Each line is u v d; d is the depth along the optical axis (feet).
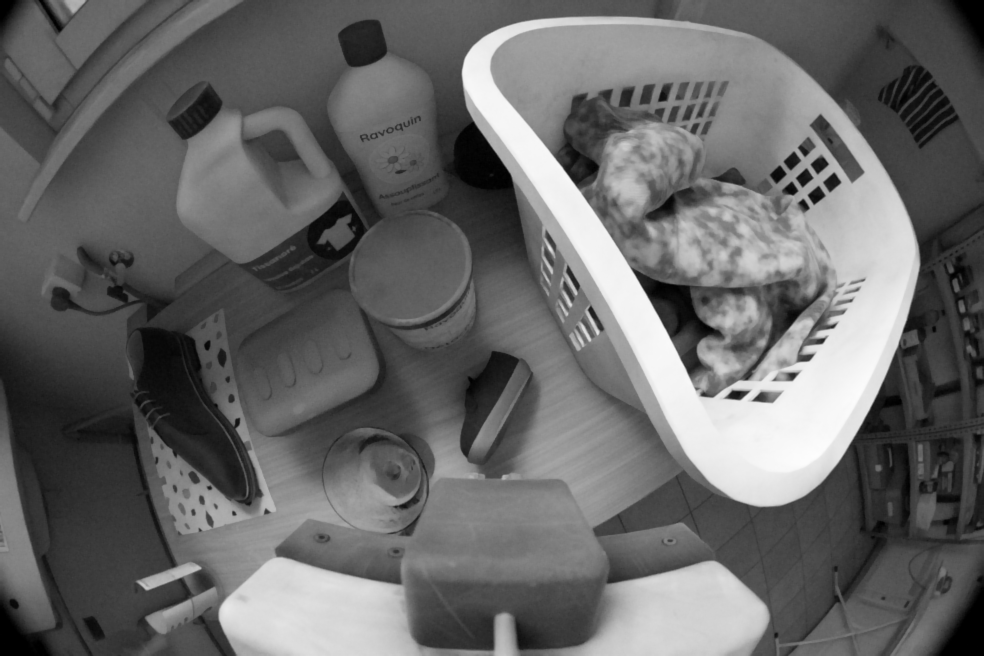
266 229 0.924
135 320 1.312
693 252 0.809
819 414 0.439
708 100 1.088
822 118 2.172
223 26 0.558
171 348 1.068
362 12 0.806
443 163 1.275
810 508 3.299
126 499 1.681
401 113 0.906
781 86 0.914
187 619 0.579
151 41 0.350
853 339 0.534
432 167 1.228
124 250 0.978
